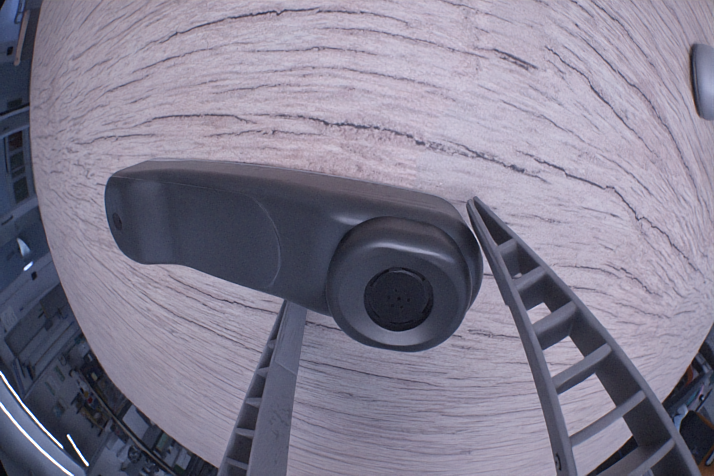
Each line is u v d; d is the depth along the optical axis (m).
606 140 0.077
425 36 0.076
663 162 0.070
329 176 0.096
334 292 0.072
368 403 0.160
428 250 0.064
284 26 0.078
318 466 0.240
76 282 0.208
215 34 0.078
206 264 0.092
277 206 0.079
